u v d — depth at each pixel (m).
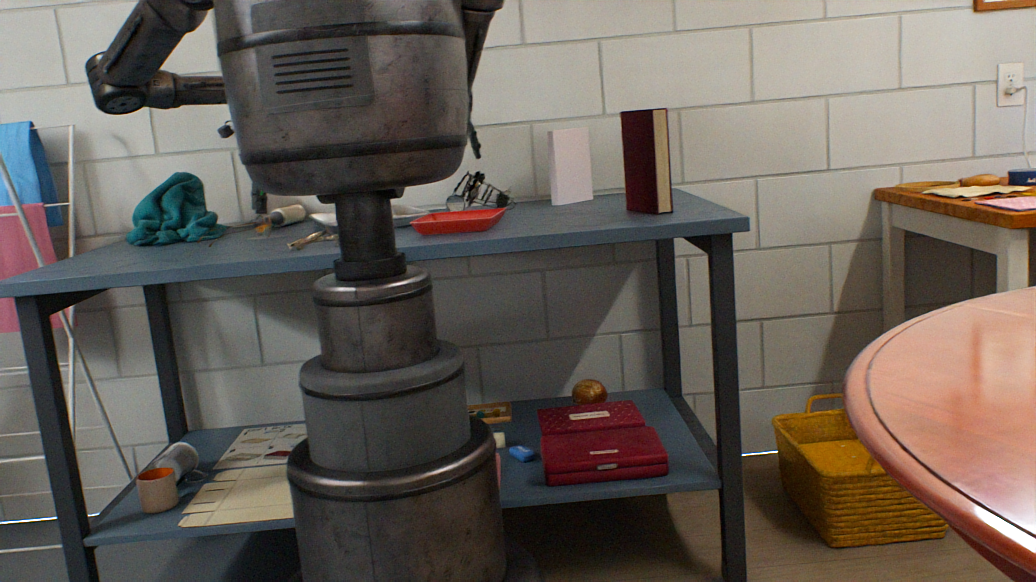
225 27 1.435
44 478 2.662
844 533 2.095
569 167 2.362
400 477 1.517
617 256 2.583
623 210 2.110
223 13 1.433
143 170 2.503
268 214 2.535
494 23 2.454
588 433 2.151
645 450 2.015
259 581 2.194
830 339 2.646
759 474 2.557
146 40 1.673
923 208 2.271
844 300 2.625
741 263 2.597
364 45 1.377
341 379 1.534
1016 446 0.684
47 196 2.447
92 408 2.626
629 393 2.595
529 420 2.441
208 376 2.618
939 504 0.611
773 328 2.635
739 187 2.556
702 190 2.554
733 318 1.882
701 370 2.653
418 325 1.584
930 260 2.610
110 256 2.091
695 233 1.819
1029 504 0.591
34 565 2.386
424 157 1.461
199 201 2.336
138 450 2.654
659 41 2.475
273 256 1.842
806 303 2.624
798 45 2.487
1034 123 2.544
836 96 2.519
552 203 2.362
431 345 1.618
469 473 1.576
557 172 2.335
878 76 2.508
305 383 1.584
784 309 2.626
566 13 2.455
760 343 2.647
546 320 2.617
